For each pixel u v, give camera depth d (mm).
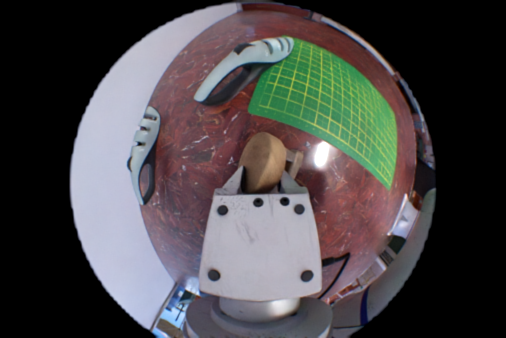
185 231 199
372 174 133
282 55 82
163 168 167
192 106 135
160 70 87
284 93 120
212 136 147
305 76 104
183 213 186
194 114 139
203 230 191
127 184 153
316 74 99
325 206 159
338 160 138
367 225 162
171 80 115
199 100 93
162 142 154
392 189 127
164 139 152
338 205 156
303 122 129
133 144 146
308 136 135
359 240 175
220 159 154
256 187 90
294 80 110
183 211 185
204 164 158
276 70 107
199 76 117
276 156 84
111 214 87
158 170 169
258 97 125
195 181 166
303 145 140
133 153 103
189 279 297
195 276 271
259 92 123
